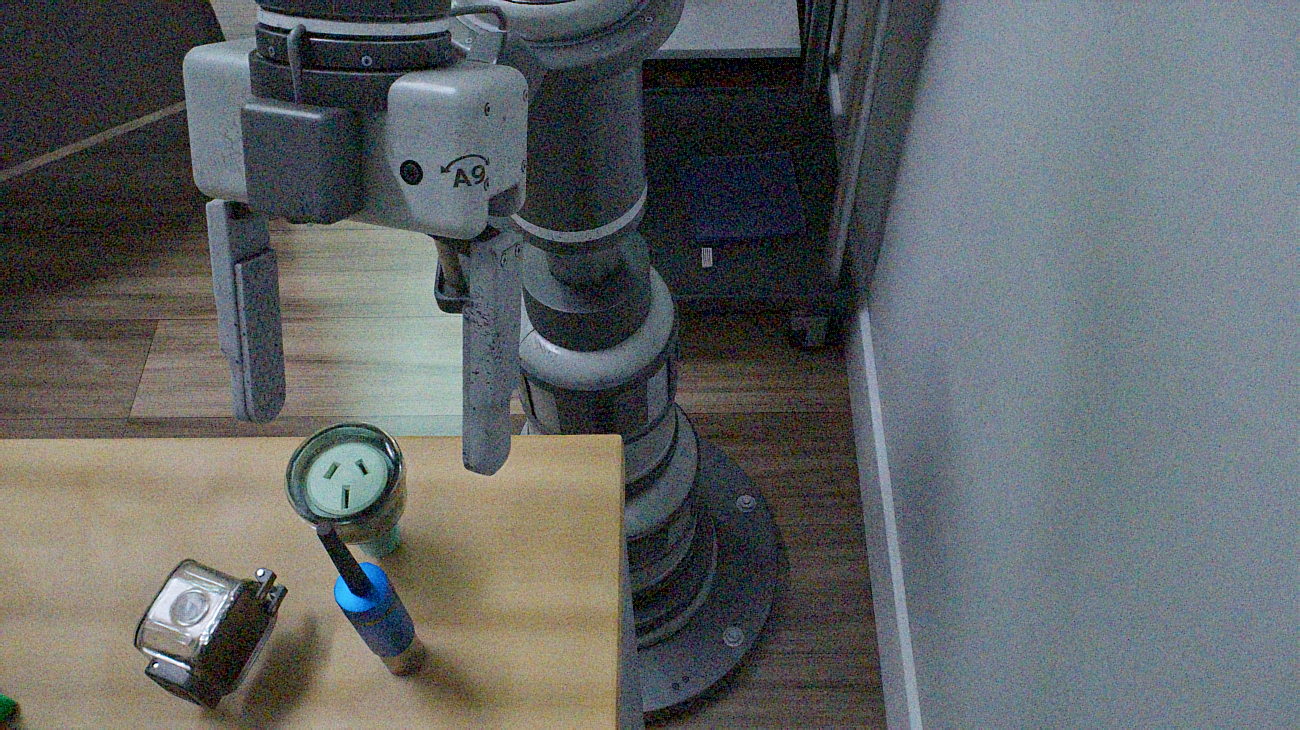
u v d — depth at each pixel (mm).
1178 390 594
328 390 1643
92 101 1487
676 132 1666
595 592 529
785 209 1567
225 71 364
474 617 523
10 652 518
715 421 1599
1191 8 575
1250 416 520
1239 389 530
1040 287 815
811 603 1444
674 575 1307
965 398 1028
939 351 1126
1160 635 619
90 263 1788
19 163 1502
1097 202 704
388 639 466
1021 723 870
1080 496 739
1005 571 908
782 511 1518
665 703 1329
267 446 577
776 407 1610
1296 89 479
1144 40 632
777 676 1391
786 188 1588
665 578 1300
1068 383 759
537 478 563
